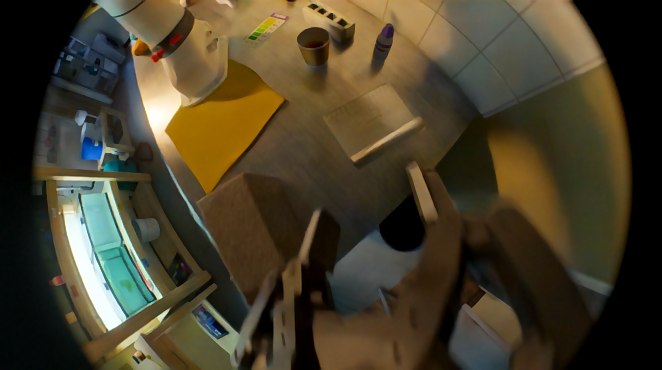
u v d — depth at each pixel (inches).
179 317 28.00
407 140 11.90
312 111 12.11
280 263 7.15
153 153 49.69
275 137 12.18
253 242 7.18
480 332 31.54
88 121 32.01
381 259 46.99
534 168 9.13
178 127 12.38
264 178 9.36
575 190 5.35
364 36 12.02
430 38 10.03
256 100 12.14
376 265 47.02
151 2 3.59
